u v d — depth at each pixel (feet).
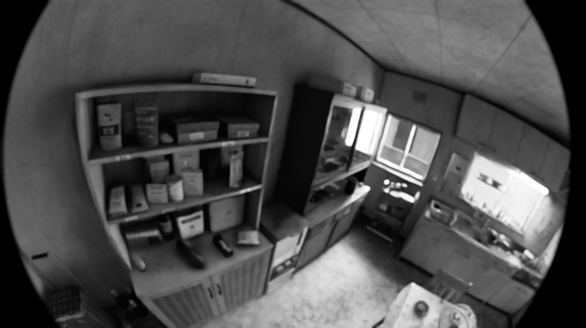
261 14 2.949
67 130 1.339
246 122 2.992
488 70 2.244
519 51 0.899
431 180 6.870
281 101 4.265
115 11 1.227
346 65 5.481
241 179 3.413
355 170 6.205
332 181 5.181
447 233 5.012
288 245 4.174
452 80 4.572
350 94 4.478
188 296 2.485
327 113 3.863
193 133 2.362
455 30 1.829
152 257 2.486
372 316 4.106
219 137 2.796
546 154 1.783
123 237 2.343
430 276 5.471
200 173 2.653
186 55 2.435
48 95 0.902
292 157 4.756
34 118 0.775
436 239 5.354
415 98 6.938
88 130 1.353
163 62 2.218
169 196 2.463
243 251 3.339
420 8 1.841
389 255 6.974
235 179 3.236
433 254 5.389
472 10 1.059
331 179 5.224
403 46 3.966
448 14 1.537
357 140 5.425
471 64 2.608
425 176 7.261
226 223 3.753
